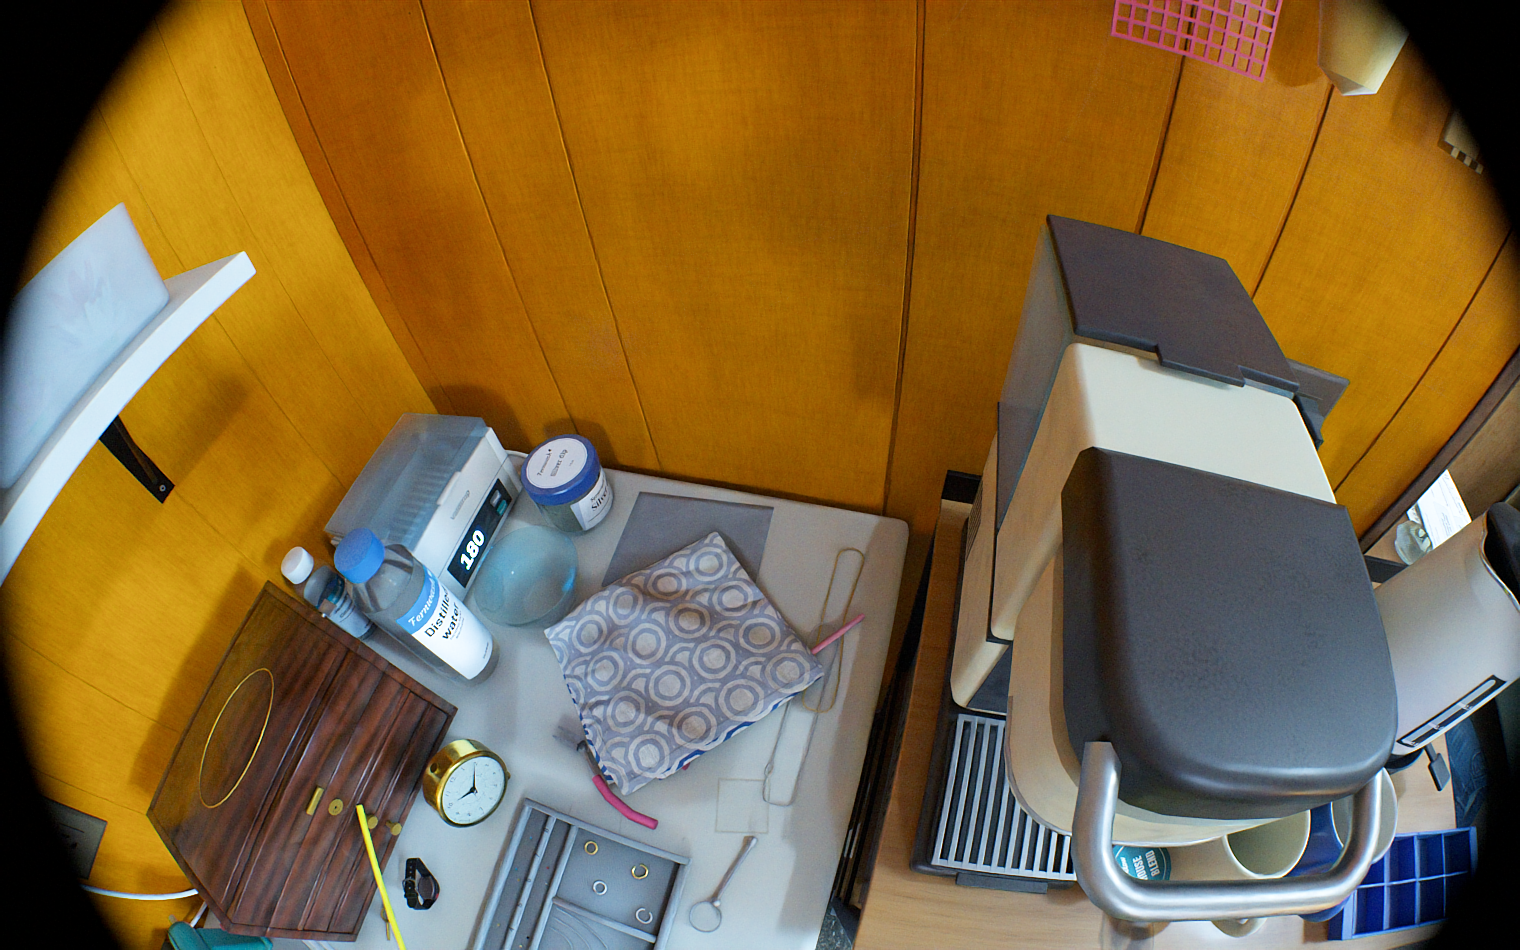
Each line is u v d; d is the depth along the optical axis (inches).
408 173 15.13
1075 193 11.25
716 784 16.66
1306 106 6.96
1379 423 11.73
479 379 23.55
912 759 14.55
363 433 22.06
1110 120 9.51
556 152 13.90
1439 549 9.41
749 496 23.65
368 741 13.86
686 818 16.01
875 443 20.33
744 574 20.87
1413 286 8.30
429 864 14.80
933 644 16.62
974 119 10.69
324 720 12.17
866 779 35.67
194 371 13.07
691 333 18.52
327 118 13.37
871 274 15.00
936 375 17.15
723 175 13.63
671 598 20.36
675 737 17.08
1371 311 9.54
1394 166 6.60
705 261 16.07
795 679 18.19
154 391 11.59
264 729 11.61
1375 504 13.94
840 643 19.39
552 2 10.10
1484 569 6.97
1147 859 10.42
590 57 11.35
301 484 18.98
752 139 12.60
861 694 18.19
